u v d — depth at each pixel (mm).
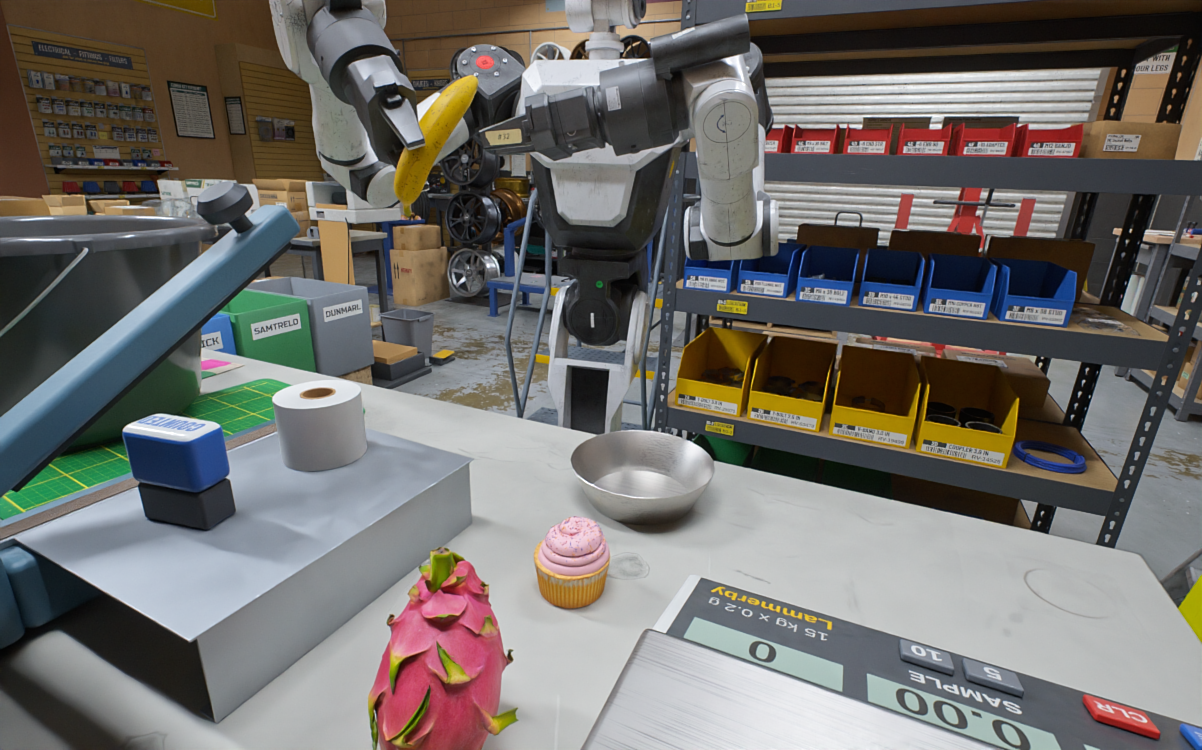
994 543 561
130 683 381
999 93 5222
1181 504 2426
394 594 468
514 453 707
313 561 397
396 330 3818
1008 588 499
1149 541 2163
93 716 358
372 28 670
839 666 314
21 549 409
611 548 534
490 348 4229
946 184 1396
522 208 5737
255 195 3583
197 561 393
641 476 661
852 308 1558
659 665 272
